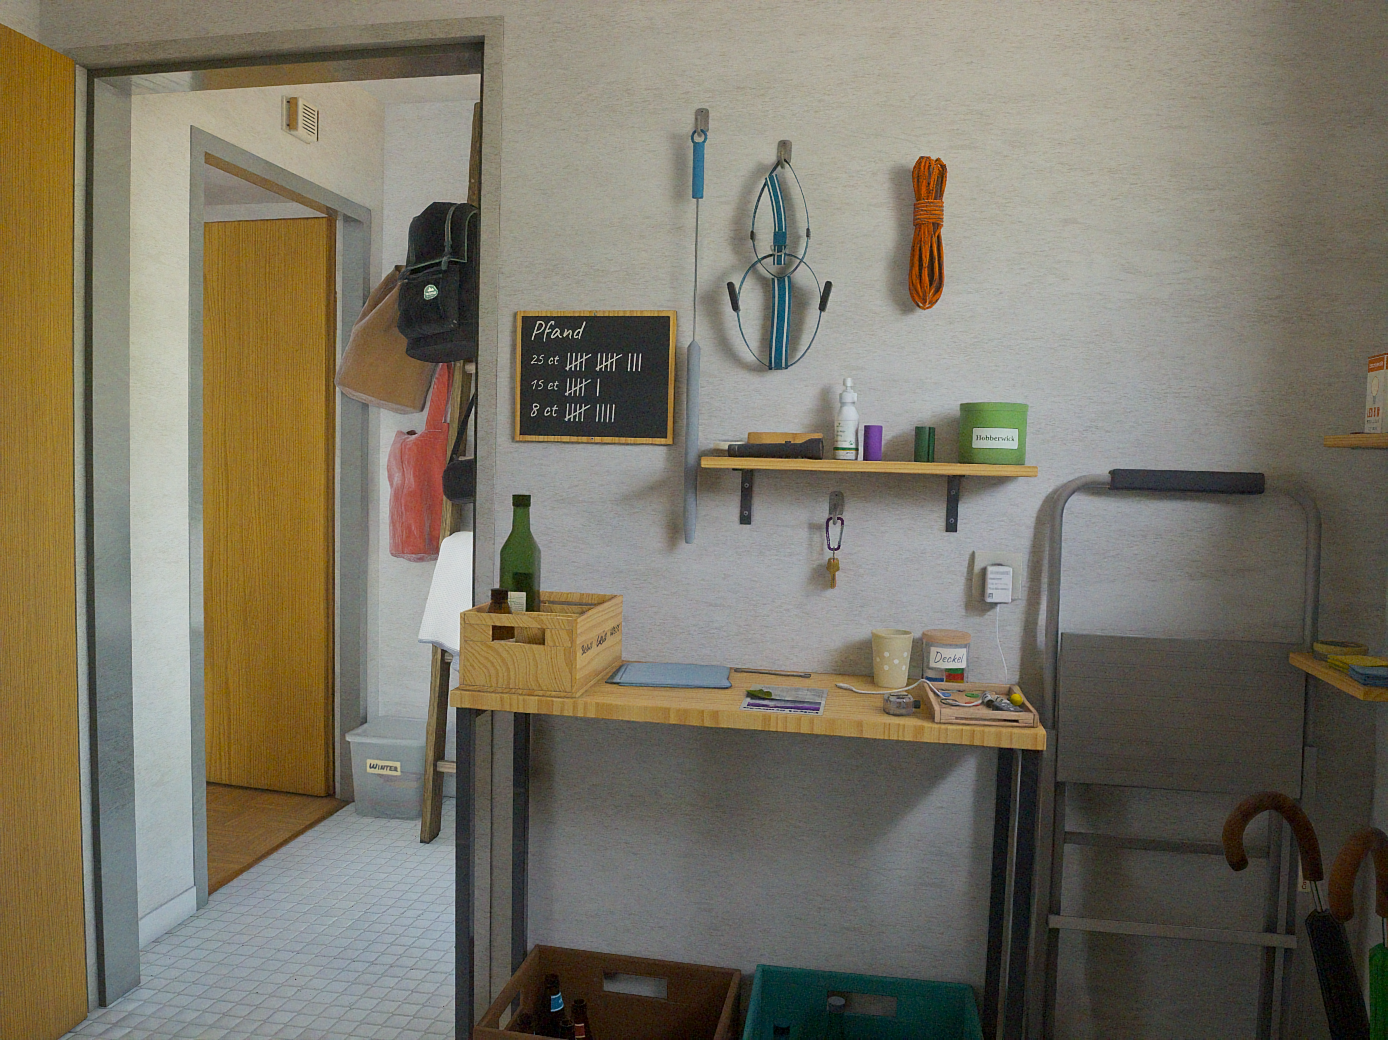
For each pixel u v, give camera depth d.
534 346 1.913
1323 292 1.670
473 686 1.651
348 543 3.543
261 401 3.588
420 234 3.168
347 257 3.483
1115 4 1.703
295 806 3.532
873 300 1.807
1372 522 1.676
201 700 2.709
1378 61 1.633
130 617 2.273
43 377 1.998
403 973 2.431
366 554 3.579
